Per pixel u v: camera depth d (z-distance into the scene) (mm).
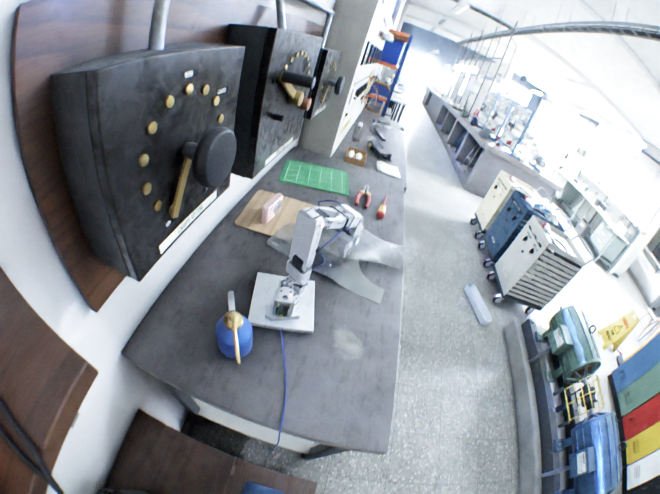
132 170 236
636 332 2607
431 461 1106
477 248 2781
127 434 458
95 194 221
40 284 216
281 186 1067
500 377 1605
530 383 1432
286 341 601
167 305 569
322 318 675
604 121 6279
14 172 139
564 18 2289
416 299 1988
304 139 1434
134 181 246
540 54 5180
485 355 1732
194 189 389
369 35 1082
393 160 1746
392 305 765
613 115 5145
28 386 91
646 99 2272
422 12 7280
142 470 403
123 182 228
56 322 252
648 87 1851
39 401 90
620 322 1994
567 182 5250
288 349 588
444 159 4867
